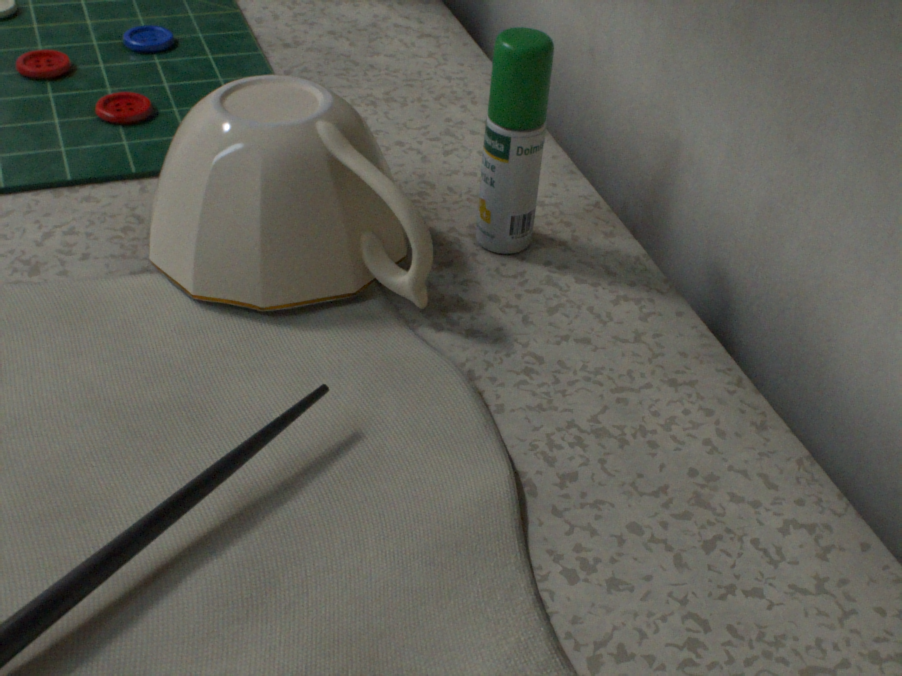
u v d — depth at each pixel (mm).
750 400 403
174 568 325
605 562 340
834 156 378
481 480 358
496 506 349
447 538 340
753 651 319
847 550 351
